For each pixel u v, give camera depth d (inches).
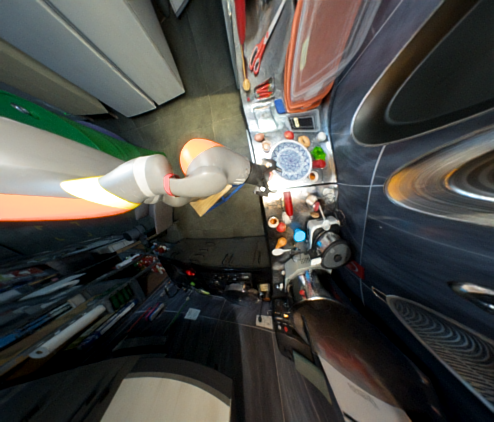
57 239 132.49
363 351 18.24
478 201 9.91
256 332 33.67
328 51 21.16
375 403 21.68
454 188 10.27
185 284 56.13
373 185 16.17
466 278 13.41
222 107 58.31
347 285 25.03
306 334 20.36
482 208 9.73
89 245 102.38
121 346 41.53
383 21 18.13
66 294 56.13
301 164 29.42
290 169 30.47
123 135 77.60
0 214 9.10
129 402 21.41
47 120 42.46
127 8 43.48
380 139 11.94
